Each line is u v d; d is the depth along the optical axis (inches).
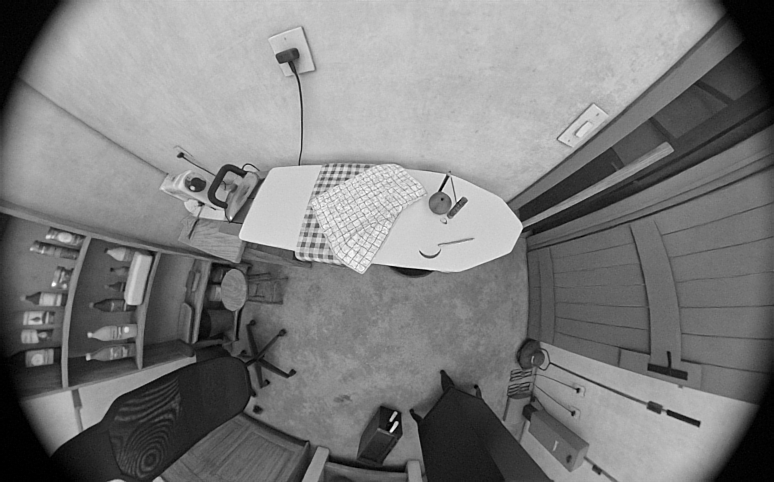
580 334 19.62
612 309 14.04
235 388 16.82
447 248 13.56
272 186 16.42
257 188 16.84
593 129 5.96
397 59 6.76
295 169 17.29
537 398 25.52
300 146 15.81
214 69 4.78
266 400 28.48
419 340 38.92
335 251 13.00
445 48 5.57
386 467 20.65
